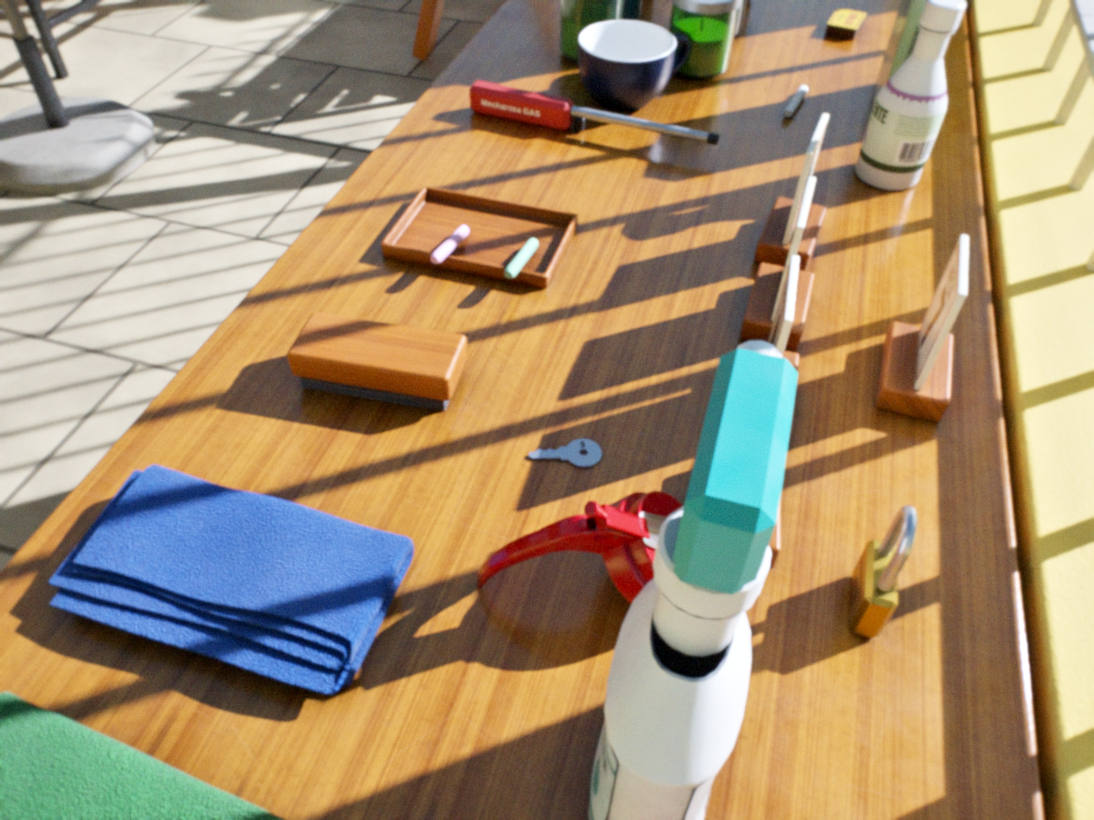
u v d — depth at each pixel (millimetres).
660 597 301
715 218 788
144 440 590
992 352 663
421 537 536
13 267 2126
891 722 456
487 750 443
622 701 320
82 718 453
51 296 2049
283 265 731
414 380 591
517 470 575
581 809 423
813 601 507
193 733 448
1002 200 814
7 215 2284
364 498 557
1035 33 1085
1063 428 607
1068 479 575
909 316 692
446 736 448
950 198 816
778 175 842
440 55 3007
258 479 567
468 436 596
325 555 497
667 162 857
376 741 446
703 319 687
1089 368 651
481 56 1024
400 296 704
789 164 857
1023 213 799
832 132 903
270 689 465
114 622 473
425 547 531
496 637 488
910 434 602
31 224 2256
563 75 991
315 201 2350
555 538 454
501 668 475
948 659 482
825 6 1142
